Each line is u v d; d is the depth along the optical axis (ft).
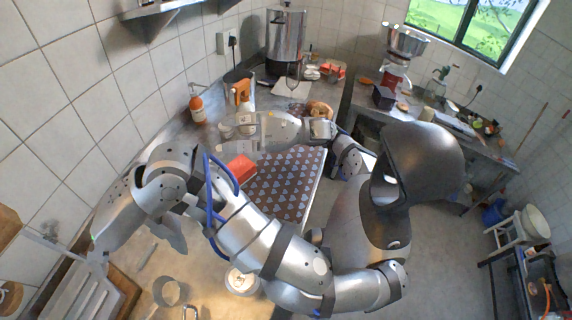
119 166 1.769
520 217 3.347
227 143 1.411
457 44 3.531
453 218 5.090
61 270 1.022
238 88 2.025
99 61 1.171
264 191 2.056
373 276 0.767
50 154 0.951
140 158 1.984
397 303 3.578
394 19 3.647
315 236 2.434
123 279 1.208
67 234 1.161
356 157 1.461
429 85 4.427
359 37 4.327
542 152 3.560
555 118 2.866
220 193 0.628
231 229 0.595
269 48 3.402
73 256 0.878
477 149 3.400
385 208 0.858
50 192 0.984
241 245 0.589
